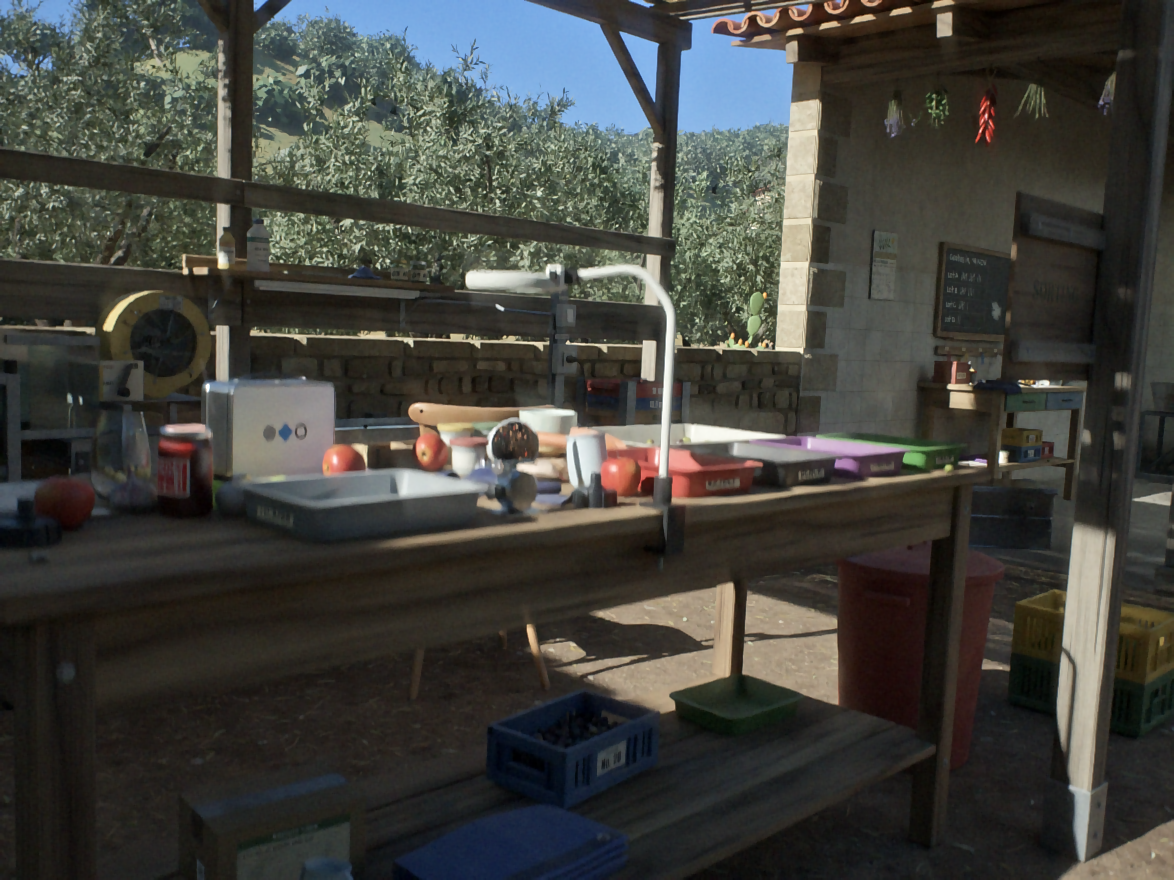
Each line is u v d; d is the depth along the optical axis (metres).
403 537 1.343
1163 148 2.297
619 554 1.629
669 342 1.623
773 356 6.361
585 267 24.136
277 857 1.649
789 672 3.695
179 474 1.388
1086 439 2.372
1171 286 10.339
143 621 1.126
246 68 3.799
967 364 7.536
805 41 6.094
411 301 4.364
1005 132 8.124
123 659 1.116
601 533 1.540
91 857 1.099
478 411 3.211
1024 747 3.094
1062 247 2.210
